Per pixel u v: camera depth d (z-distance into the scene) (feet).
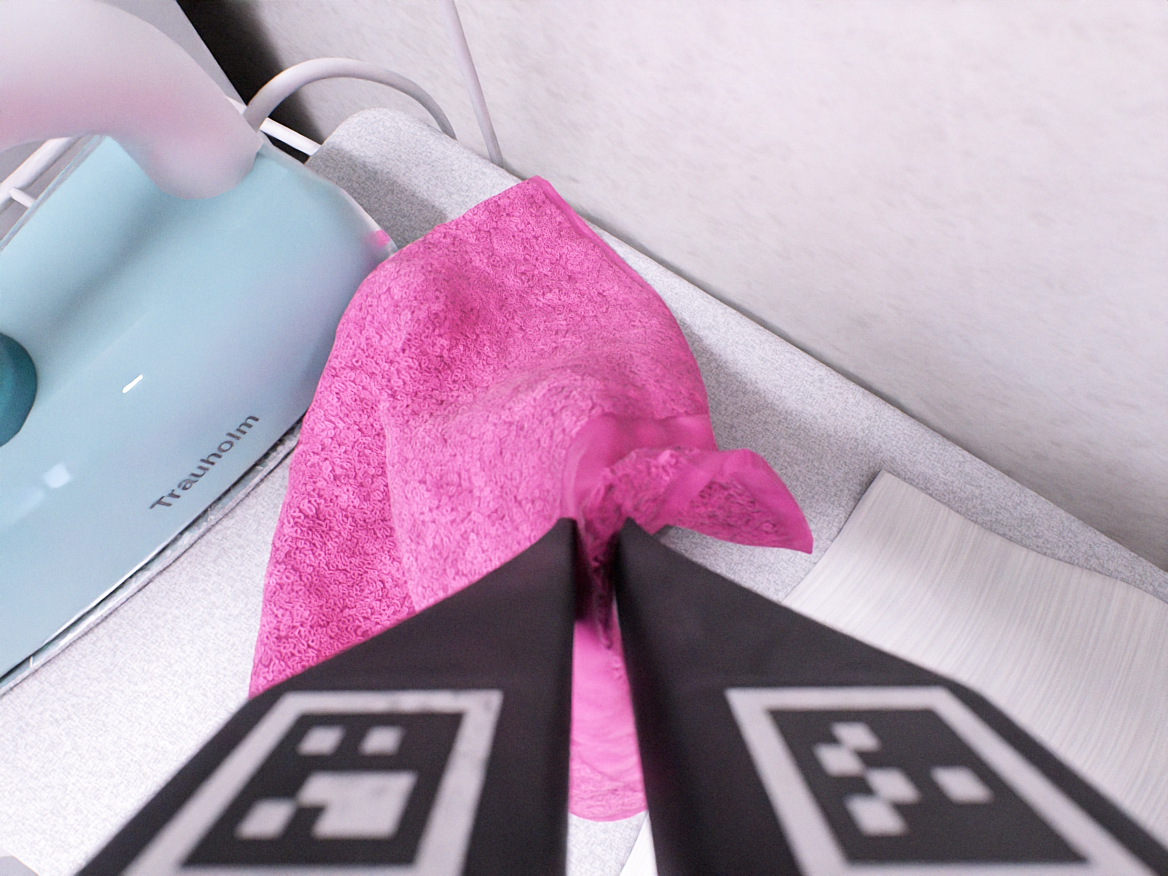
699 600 0.211
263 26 1.281
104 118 0.458
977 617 0.783
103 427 0.552
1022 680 0.769
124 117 0.469
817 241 0.888
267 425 0.705
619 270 0.840
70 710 0.689
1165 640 0.793
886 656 0.165
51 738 0.681
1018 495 0.831
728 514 0.428
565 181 1.133
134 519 0.634
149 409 0.574
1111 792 0.743
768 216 0.901
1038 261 0.706
